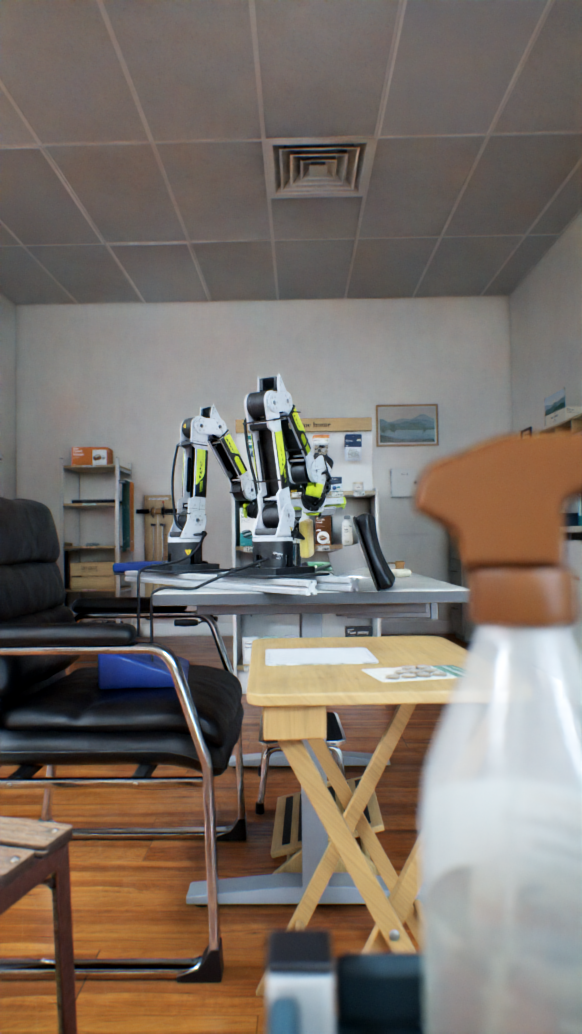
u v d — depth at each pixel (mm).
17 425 6085
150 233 4732
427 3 2718
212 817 1303
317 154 3775
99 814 2092
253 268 5363
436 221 4607
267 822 2017
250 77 3149
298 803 1925
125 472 5879
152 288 5743
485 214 4516
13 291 5789
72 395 6084
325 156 3957
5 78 3134
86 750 1369
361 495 3711
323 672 988
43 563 1771
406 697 857
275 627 4000
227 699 1591
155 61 3036
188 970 1294
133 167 3893
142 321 6094
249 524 3750
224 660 1915
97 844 1885
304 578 1545
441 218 4565
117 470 5597
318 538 3749
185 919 1506
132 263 5221
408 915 1284
